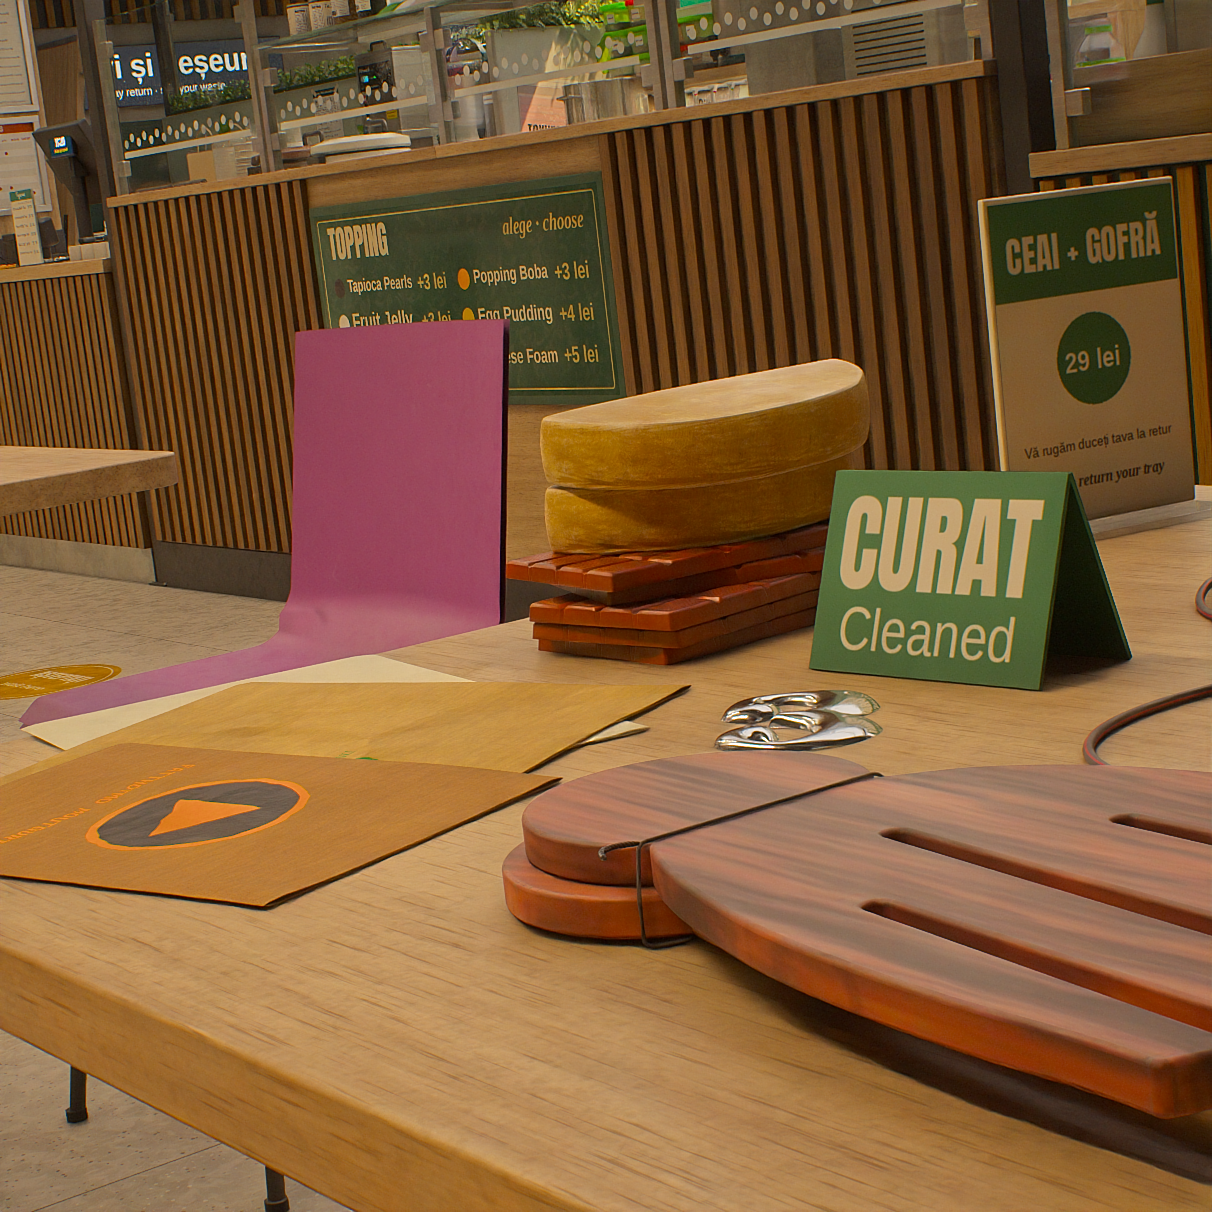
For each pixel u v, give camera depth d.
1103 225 1.058
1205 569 0.944
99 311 6.598
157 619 6.034
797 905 0.496
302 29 5.694
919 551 0.811
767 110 4.298
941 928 0.478
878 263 4.158
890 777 0.591
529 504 5.145
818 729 0.734
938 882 0.500
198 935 0.603
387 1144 0.469
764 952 0.483
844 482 0.841
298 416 2.714
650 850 0.553
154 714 0.890
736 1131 0.439
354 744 0.793
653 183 4.592
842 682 0.813
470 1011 0.522
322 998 0.543
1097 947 0.449
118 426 6.641
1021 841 0.523
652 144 4.586
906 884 0.502
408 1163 0.463
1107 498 1.074
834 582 0.837
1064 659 0.809
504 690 0.850
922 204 4.022
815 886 0.508
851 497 0.837
